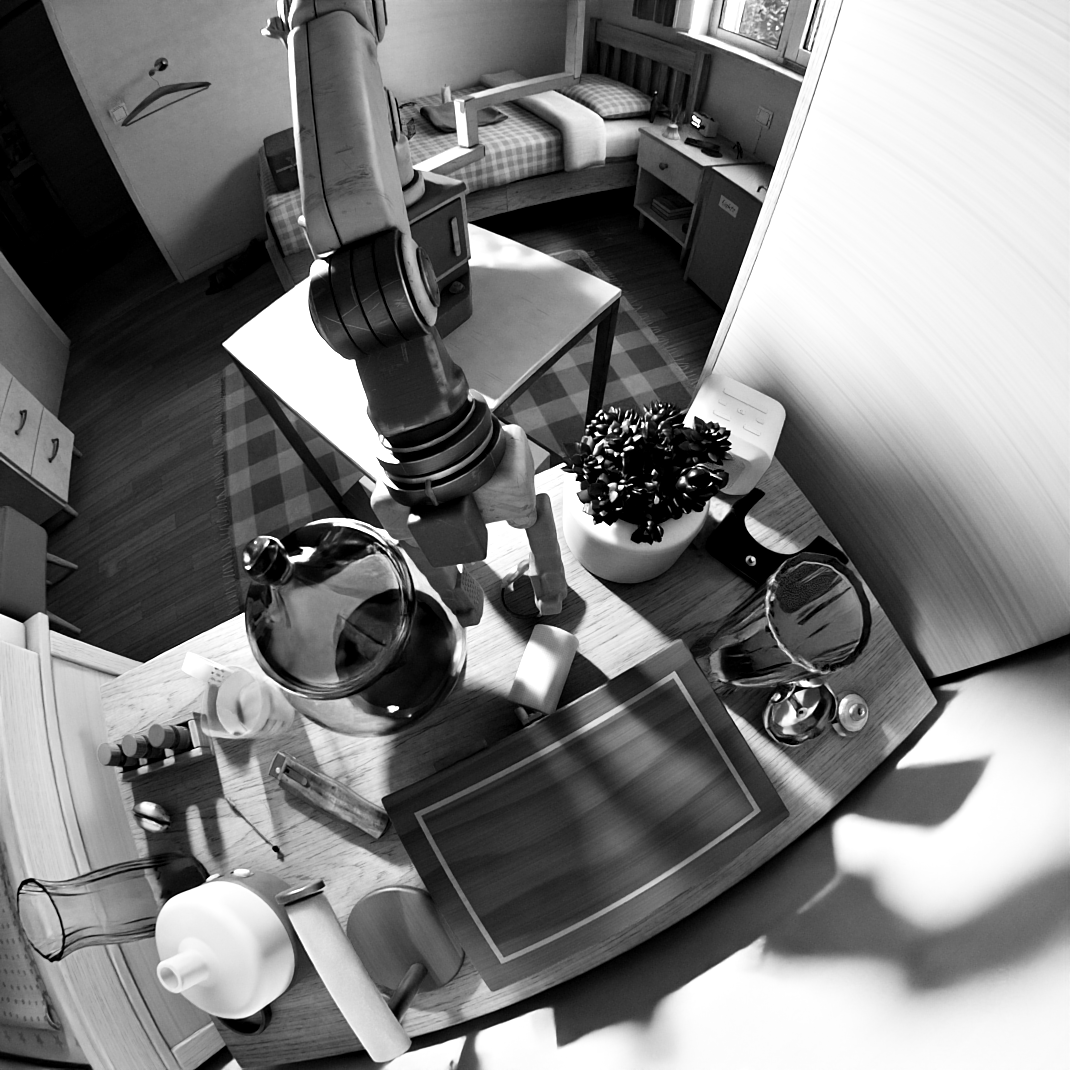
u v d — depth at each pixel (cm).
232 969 21.5
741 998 21.5
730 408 48.1
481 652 45.9
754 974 23.5
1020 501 33.0
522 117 172.1
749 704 44.0
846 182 35.9
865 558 57.1
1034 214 21.2
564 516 47.2
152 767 35.6
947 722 40.7
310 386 69.4
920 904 19.8
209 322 189.8
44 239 274.8
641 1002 26.5
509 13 169.9
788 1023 16.8
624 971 32.6
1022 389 29.2
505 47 187.4
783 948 24.8
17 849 21.8
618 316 188.2
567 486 43.7
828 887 29.1
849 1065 11.2
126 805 35.2
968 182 25.0
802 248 45.6
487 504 24.9
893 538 51.2
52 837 26.6
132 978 24.1
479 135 161.1
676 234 196.3
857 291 41.9
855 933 21.5
